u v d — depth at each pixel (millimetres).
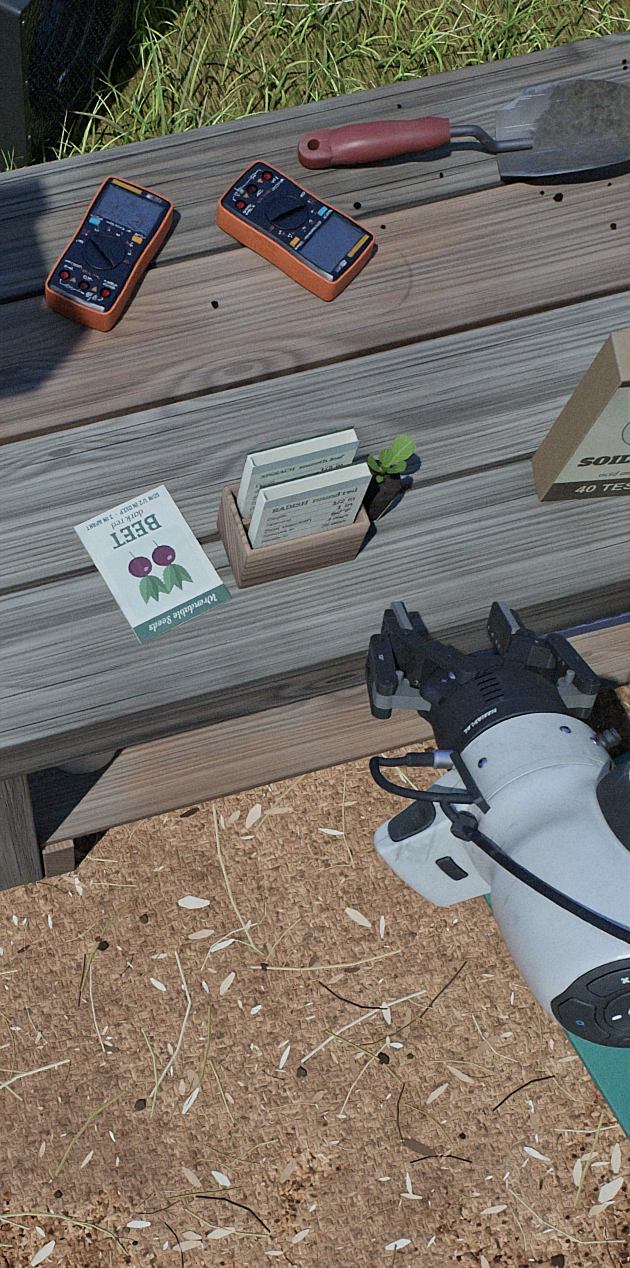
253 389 1080
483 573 1042
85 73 1860
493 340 1097
